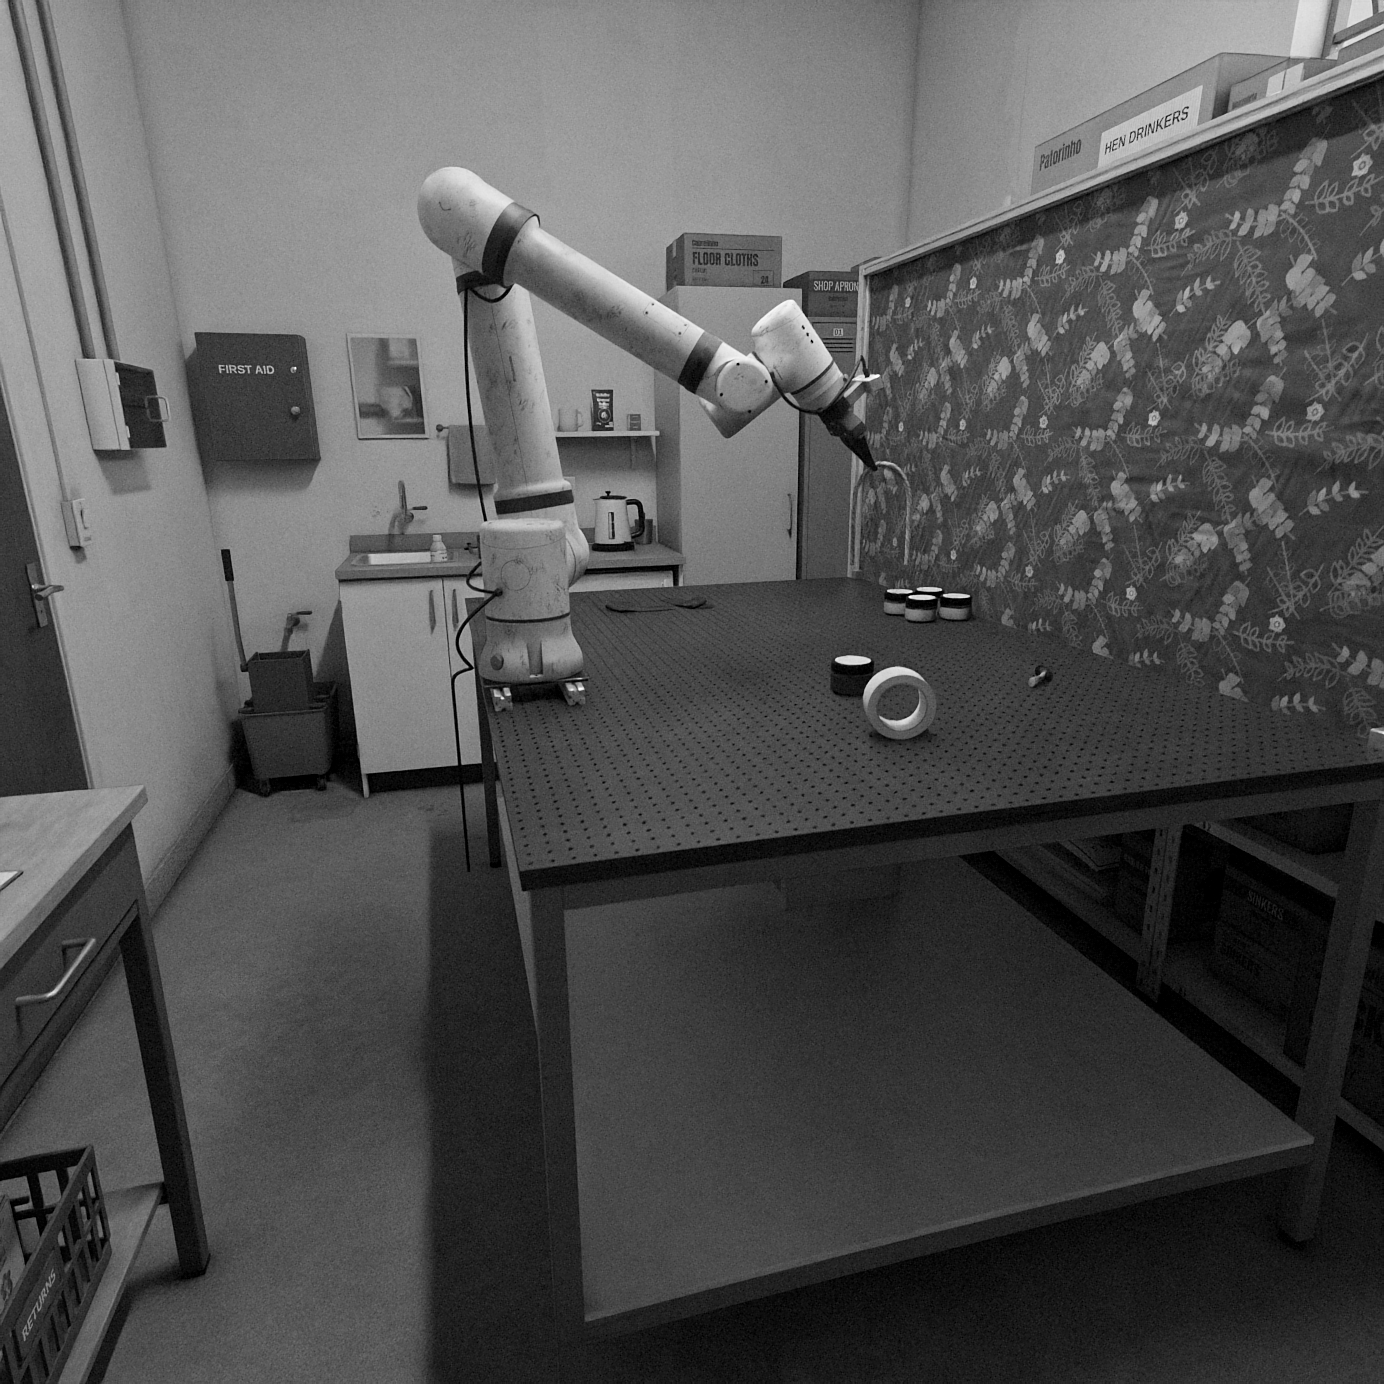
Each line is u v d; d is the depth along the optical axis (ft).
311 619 12.896
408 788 12.107
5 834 4.019
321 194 11.607
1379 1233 5.359
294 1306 4.966
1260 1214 5.471
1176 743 4.655
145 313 10.390
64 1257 4.536
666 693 5.676
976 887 7.722
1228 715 5.095
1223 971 7.144
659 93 12.196
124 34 10.676
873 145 12.999
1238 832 6.493
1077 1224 5.393
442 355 12.399
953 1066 5.563
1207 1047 6.902
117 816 4.211
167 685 10.012
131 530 9.345
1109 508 6.294
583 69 11.921
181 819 10.125
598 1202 4.621
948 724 5.000
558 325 12.640
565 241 12.388
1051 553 6.920
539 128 11.975
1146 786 4.102
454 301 12.263
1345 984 4.771
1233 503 5.333
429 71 11.539
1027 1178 4.744
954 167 12.063
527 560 5.369
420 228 11.952
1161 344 5.754
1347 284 4.613
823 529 12.719
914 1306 4.902
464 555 12.234
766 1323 4.817
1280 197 4.925
